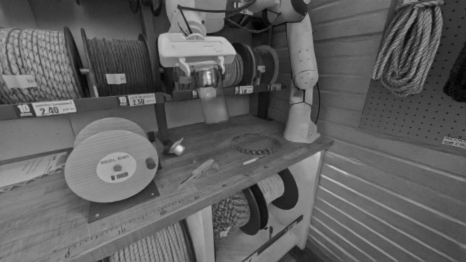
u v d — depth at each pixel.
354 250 1.010
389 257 0.869
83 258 0.375
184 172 0.662
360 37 0.801
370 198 0.891
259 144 0.899
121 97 0.625
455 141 0.604
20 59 0.517
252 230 1.059
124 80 0.680
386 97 0.734
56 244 0.394
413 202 0.753
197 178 0.626
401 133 0.717
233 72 0.983
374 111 0.777
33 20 0.700
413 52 0.559
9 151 0.762
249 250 1.190
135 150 0.481
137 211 0.483
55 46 0.559
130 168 0.486
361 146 0.878
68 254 0.371
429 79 0.626
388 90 0.724
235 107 1.418
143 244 0.720
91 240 0.401
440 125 0.626
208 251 0.669
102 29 0.826
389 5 0.693
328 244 1.147
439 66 0.601
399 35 0.563
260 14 0.889
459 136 0.612
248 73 0.996
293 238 1.272
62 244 0.393
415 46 0.554
